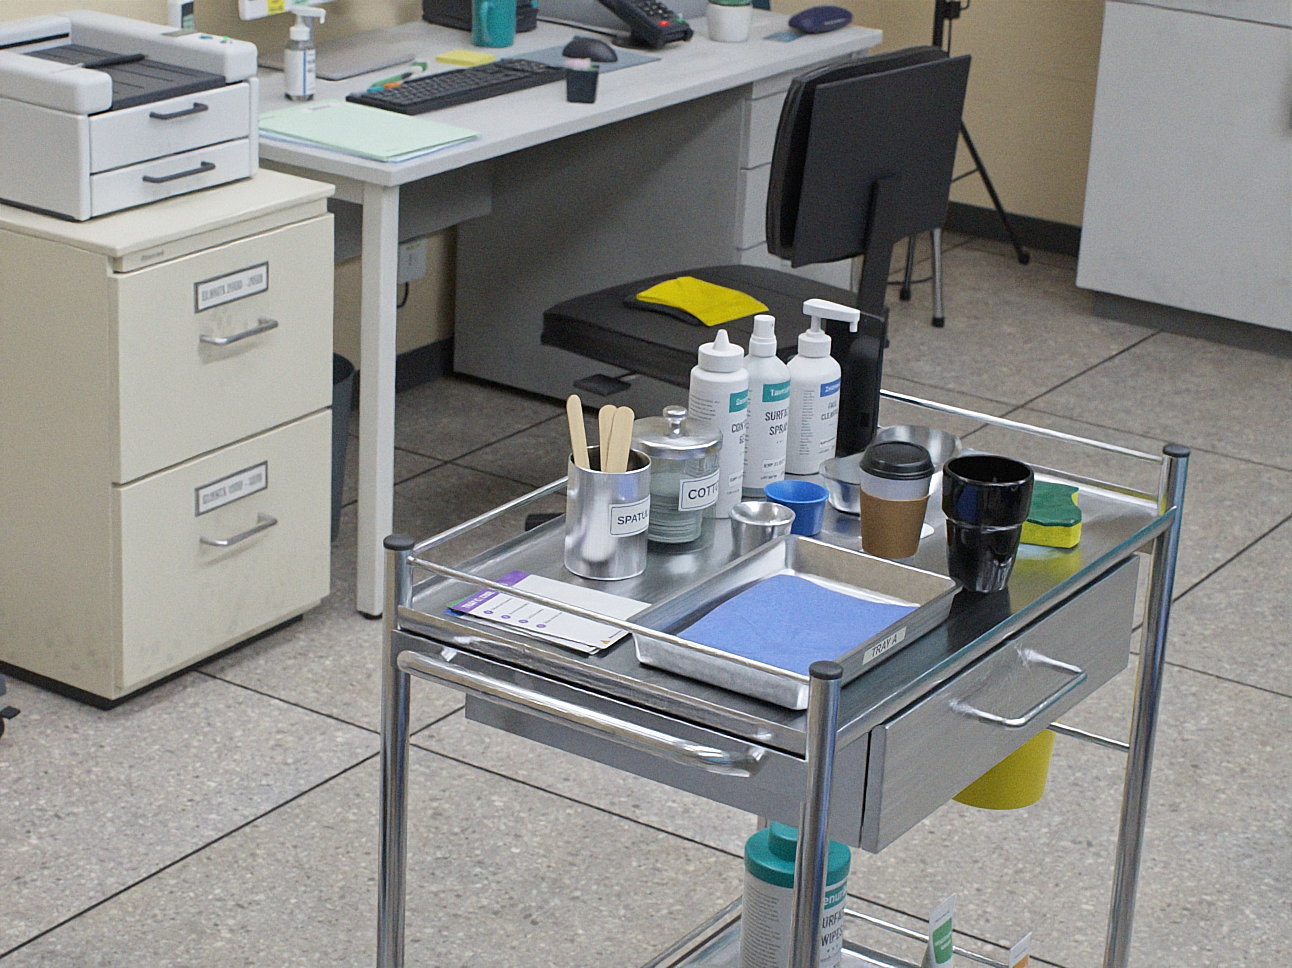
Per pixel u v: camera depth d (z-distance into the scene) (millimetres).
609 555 2515
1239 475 5438
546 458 5339
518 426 5500
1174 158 6128
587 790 4056
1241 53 5984
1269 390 5940
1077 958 3675
